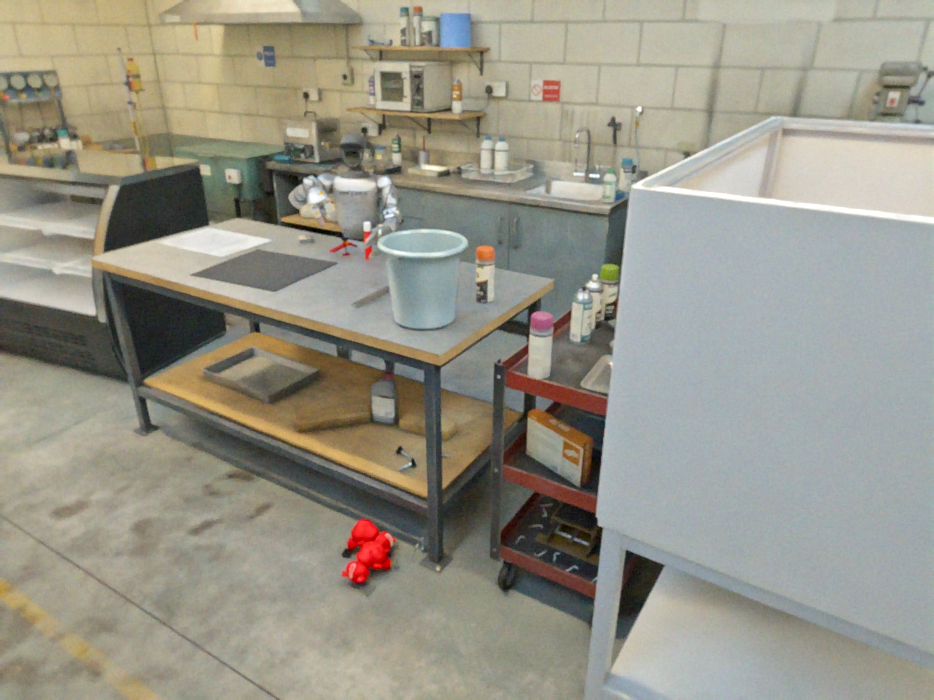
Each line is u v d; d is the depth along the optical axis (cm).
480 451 259.3
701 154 150.2
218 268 270.9
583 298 213.9
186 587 229.3
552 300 395.2
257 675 197.9
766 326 113.5
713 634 183.1
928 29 307.4
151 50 584.8
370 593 227.1
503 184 408.0
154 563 239.7
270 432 271.3
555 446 207.4
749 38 346.1
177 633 211.9
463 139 455.8
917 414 105.6
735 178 189.6
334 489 279.1
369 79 457.0
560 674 198.5
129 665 200.9
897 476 110.6
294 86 517.3
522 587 229.8
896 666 174.0
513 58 416.6
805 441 116.9
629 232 120.8
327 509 267.3
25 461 296.7
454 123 454.9
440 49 414.2
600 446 221.0
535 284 255.8
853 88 330.3
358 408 280.0
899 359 104.3
